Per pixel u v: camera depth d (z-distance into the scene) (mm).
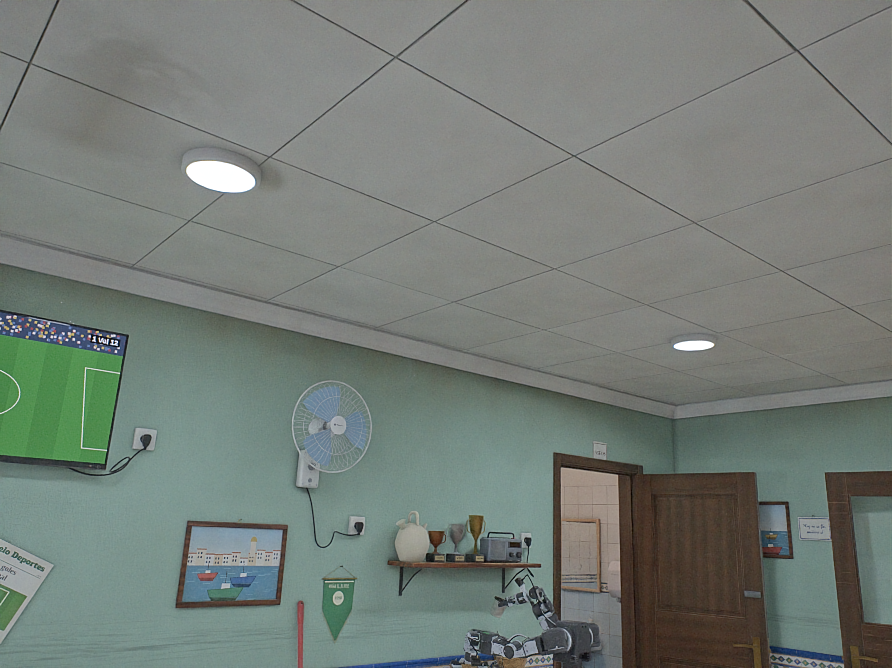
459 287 2984
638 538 4805
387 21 1442
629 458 4968
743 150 1859
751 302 3019
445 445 3902
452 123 1791
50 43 1551
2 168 2121
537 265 2707
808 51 1478
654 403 5193
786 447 4720
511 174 2032
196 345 3089
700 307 3111
